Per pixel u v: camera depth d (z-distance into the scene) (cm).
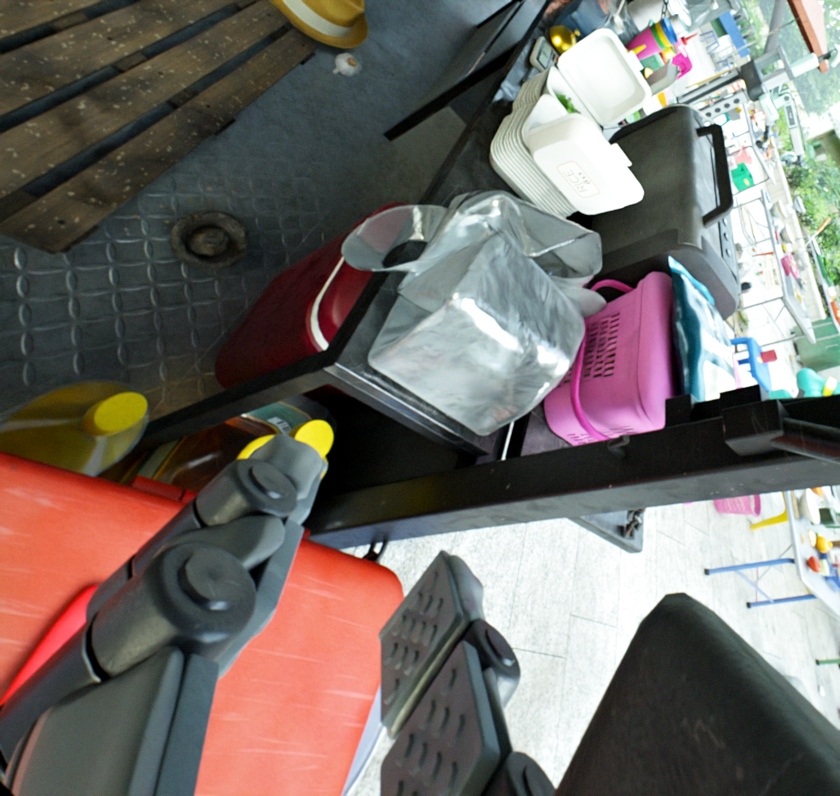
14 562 26.2
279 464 8.7
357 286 68.1
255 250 91.0
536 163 71.6
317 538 60.9
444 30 169.6
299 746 32.5
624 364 60.4
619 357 61.8
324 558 36.8
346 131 118.4
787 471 36.7
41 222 68.4
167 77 87.4
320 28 121.8
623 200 68.3
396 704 8.6
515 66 94.3
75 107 75.8
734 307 79.6
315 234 102.0
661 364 57.0
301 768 32.3
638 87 94.0
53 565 27.1
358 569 38.4
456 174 68.0
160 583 5.1
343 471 75.7
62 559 27.4
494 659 8.6
